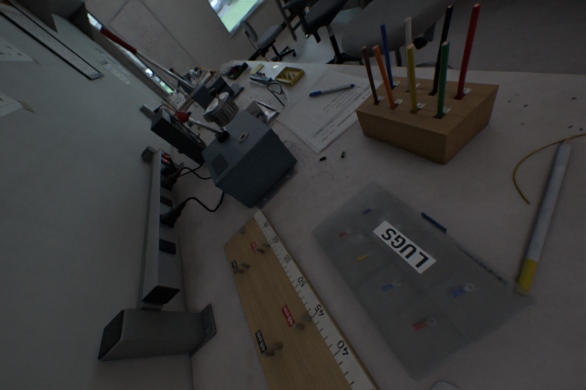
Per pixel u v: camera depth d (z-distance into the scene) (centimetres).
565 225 19.9
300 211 40.0
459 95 25.7
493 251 21.8
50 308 28.2
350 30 98.1
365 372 21.9
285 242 38.2
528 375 16.9
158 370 32.4
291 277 32.5
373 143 38.3
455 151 28.3
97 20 303.9
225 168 41.9
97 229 43.2
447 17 21.4
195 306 43.1
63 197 42.8
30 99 58.6
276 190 46.7
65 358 25.8
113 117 93.7
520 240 21.1
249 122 46.9
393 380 21.2
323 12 158.7
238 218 50.1
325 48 259.5
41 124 54.3
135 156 81.3
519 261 20.4
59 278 31.6
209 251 50.0
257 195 47.4
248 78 105.4
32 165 42.9
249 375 29.7
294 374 25.5
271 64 95.8
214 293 41.9
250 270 38.0
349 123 44.5
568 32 104.7
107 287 36.0
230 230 49.5
